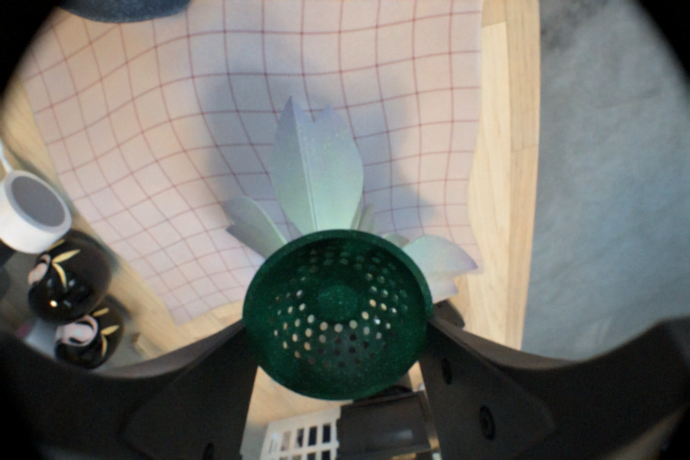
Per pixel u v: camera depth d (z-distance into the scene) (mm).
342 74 194
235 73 188
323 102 204
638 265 1659
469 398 85
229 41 177
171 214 244
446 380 102
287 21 173
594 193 1321
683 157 1231
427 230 277
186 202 240
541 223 1402
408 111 212
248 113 204
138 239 255
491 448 73
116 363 367
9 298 287
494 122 222
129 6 129
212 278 290
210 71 186
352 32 180
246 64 186
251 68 187
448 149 231
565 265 1592
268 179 234
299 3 168
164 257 270
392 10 174
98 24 160
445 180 246
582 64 981
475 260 303
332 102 204
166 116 199
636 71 995
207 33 172
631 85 1028
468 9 175
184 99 194
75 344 249
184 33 171
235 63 185
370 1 171
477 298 342
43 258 217
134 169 219
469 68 197
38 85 174
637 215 1423
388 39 184
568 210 1368
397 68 195
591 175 1262
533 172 250
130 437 50
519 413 61
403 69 195
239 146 216
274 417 482
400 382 308
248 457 592
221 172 227
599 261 1601
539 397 57
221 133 210
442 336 105
